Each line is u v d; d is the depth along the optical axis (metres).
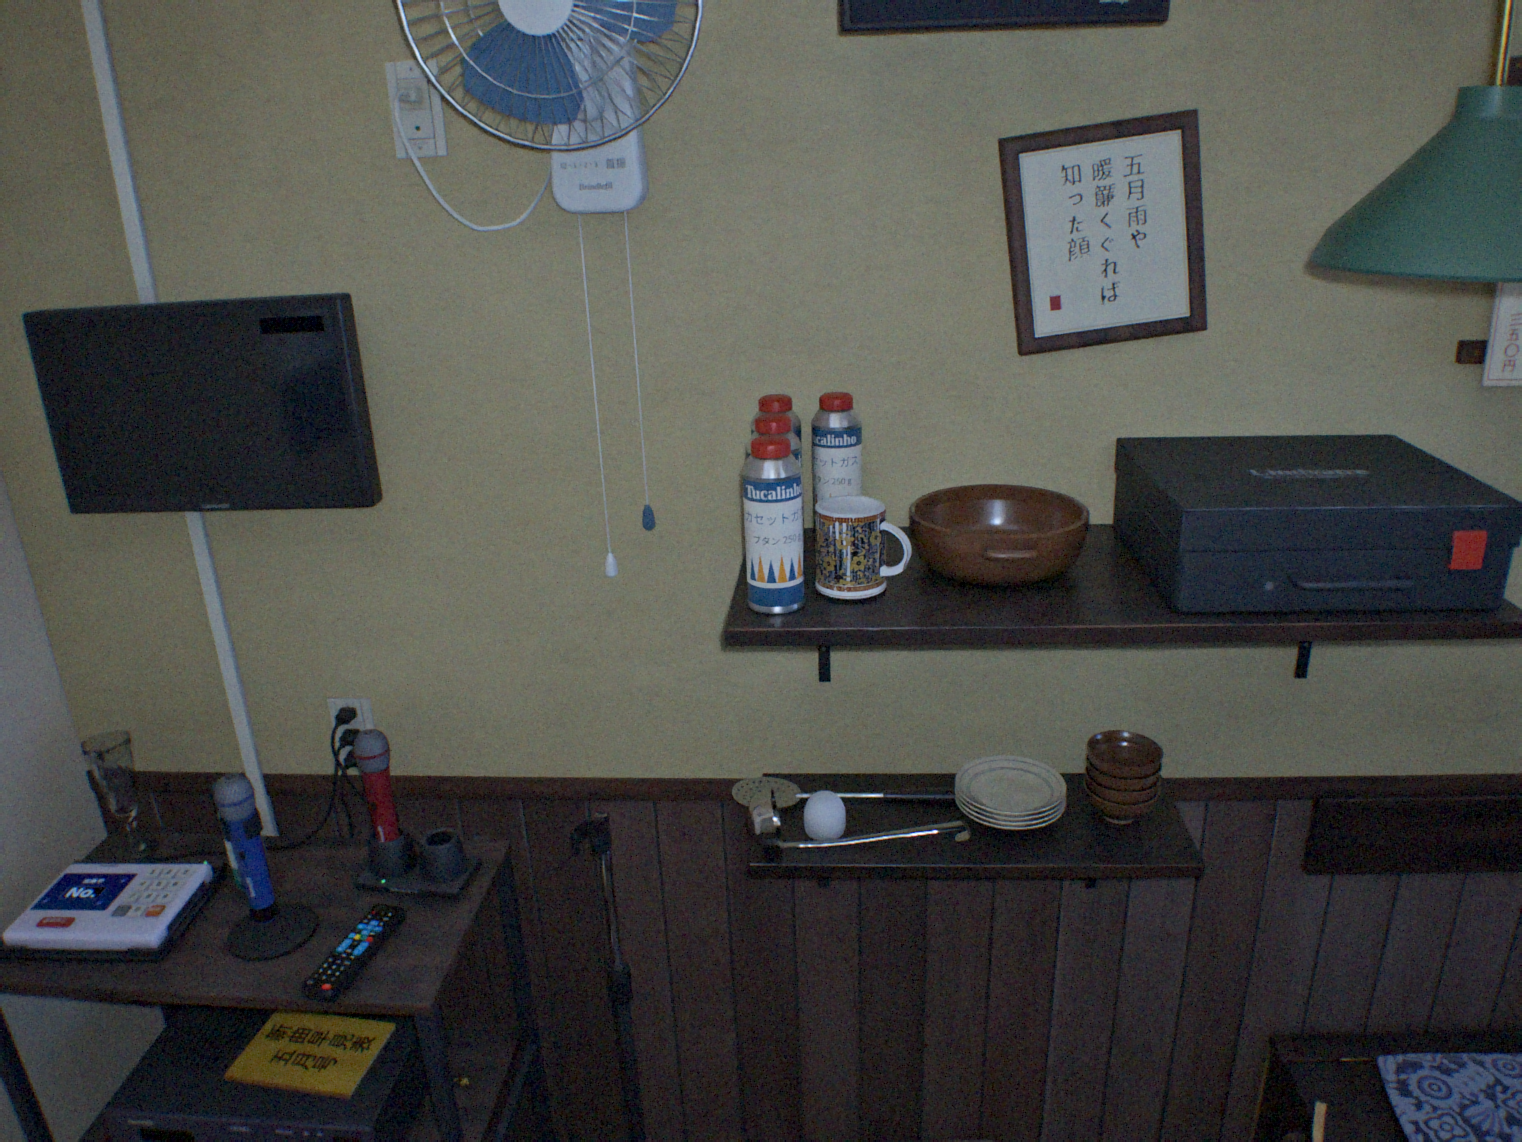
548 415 1.532
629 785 1.729
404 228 1.454
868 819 1.576
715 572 1.598
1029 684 1.626
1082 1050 1.865
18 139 1.443
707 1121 1.983
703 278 1.451
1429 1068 1.685
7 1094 1.590
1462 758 1.620
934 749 1.676
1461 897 1.709
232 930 1.524
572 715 1.699
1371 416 1.451
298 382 1.451
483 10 1.351
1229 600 1.207
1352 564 1.182
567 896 1.823
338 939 1.515
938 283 1.432
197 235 1.475
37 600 1.697
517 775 1.745
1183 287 1.396
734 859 1.773
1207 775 1.660
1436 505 1.154
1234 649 1.584
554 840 1.785
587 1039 1.933
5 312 1.532
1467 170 0.862
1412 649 1.564
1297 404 1.453
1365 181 1.348
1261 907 1.740
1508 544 1.161
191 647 1.706
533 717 1.705
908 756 1.683
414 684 1.700
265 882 1.480
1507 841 1.642
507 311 1.485
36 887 1.676
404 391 1.534
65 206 1.472
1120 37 1.312
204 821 1.825
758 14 1.332
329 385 1.450
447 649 1.674
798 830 1.557
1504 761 1.617
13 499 1.637
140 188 1.457
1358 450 1.374
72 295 1.517
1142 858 1.459
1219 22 1.297
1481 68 1.290
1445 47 1.285
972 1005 1.846
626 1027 1.606
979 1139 1.922
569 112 1.295
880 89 1.353
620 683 1.673
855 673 1.640
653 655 1.653
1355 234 0.911
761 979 1.856
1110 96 1.336
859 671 1.638
